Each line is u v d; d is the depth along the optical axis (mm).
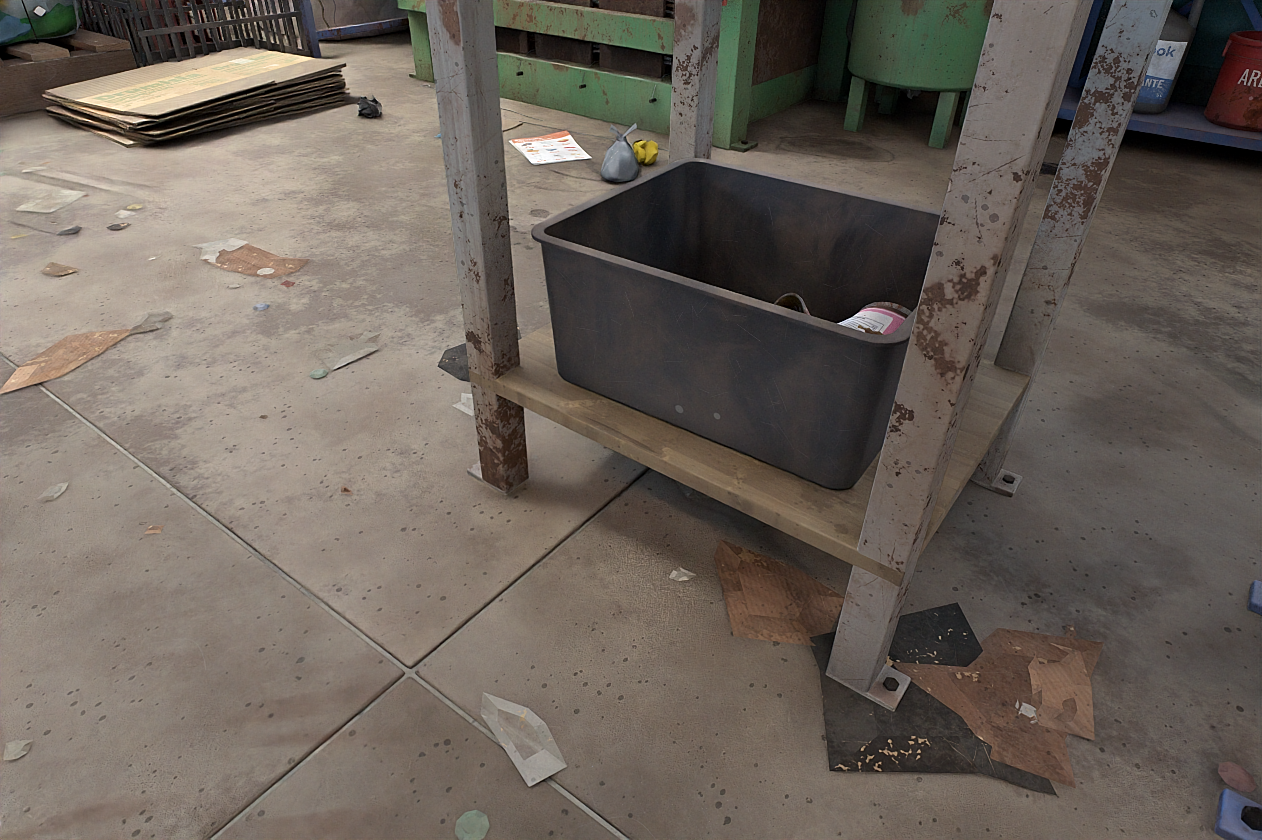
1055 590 806
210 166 1842
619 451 748
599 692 698
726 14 1859
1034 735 667
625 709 684
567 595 789
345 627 752
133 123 1907
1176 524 891
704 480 695
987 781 636
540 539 853
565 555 834
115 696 686
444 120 687
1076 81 2313
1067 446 1008
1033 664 727
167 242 1481
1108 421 1056
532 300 1314
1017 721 677
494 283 766
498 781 629
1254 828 594
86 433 993
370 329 1224
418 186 1757
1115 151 722
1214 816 616
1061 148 2086
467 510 889
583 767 640
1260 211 1724
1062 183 743
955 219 463
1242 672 728
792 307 876
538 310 1285
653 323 701
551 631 752
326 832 594
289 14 2658
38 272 1366
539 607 776
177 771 631
